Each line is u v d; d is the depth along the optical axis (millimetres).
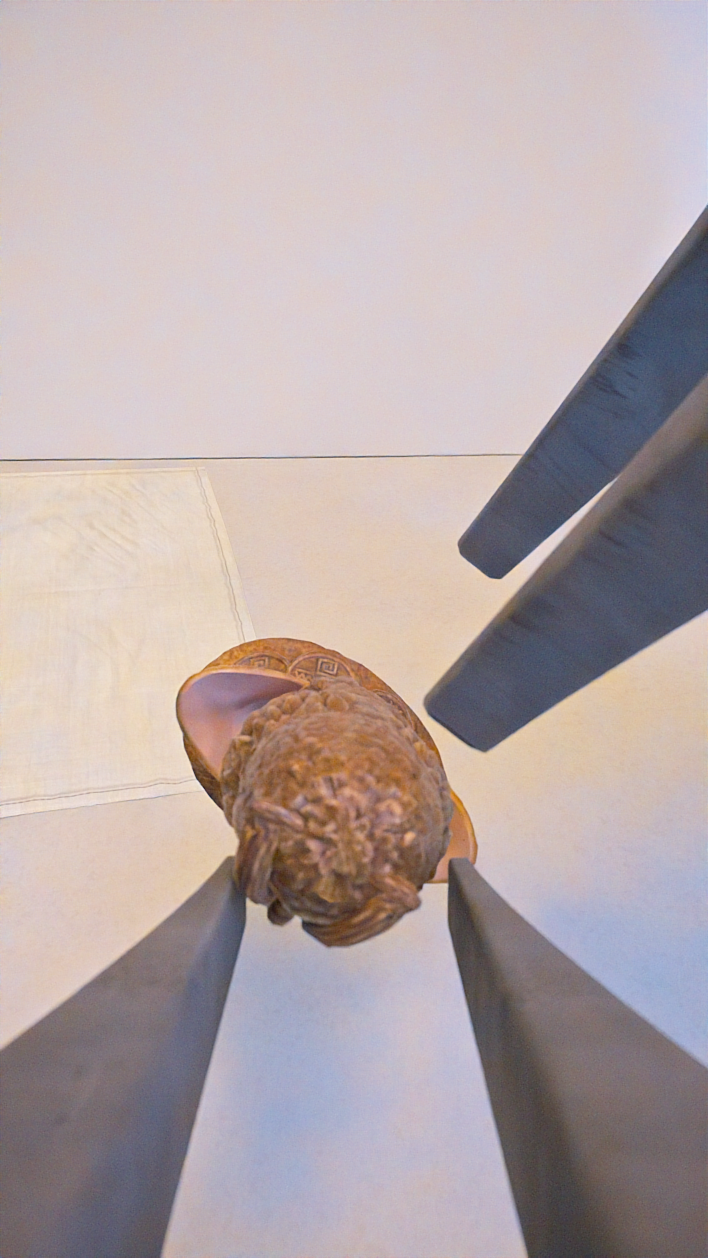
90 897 353
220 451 755
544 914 360
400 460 781
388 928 132
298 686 209
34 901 350
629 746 457
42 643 501
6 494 667
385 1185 269
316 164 651
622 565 119
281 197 658
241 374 723
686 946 351
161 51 597
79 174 626
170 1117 93
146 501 672
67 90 598
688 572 116
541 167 682
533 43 636
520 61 641
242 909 155
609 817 411
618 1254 63
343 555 619
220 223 660
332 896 131
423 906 359
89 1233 66
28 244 643
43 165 619
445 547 640
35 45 582
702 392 111
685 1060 88
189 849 378
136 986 104
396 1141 280
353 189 665
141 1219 81
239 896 150
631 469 118
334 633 531
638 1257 62
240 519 658
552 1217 79
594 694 494
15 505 652
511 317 741
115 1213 72
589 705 485
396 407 764
